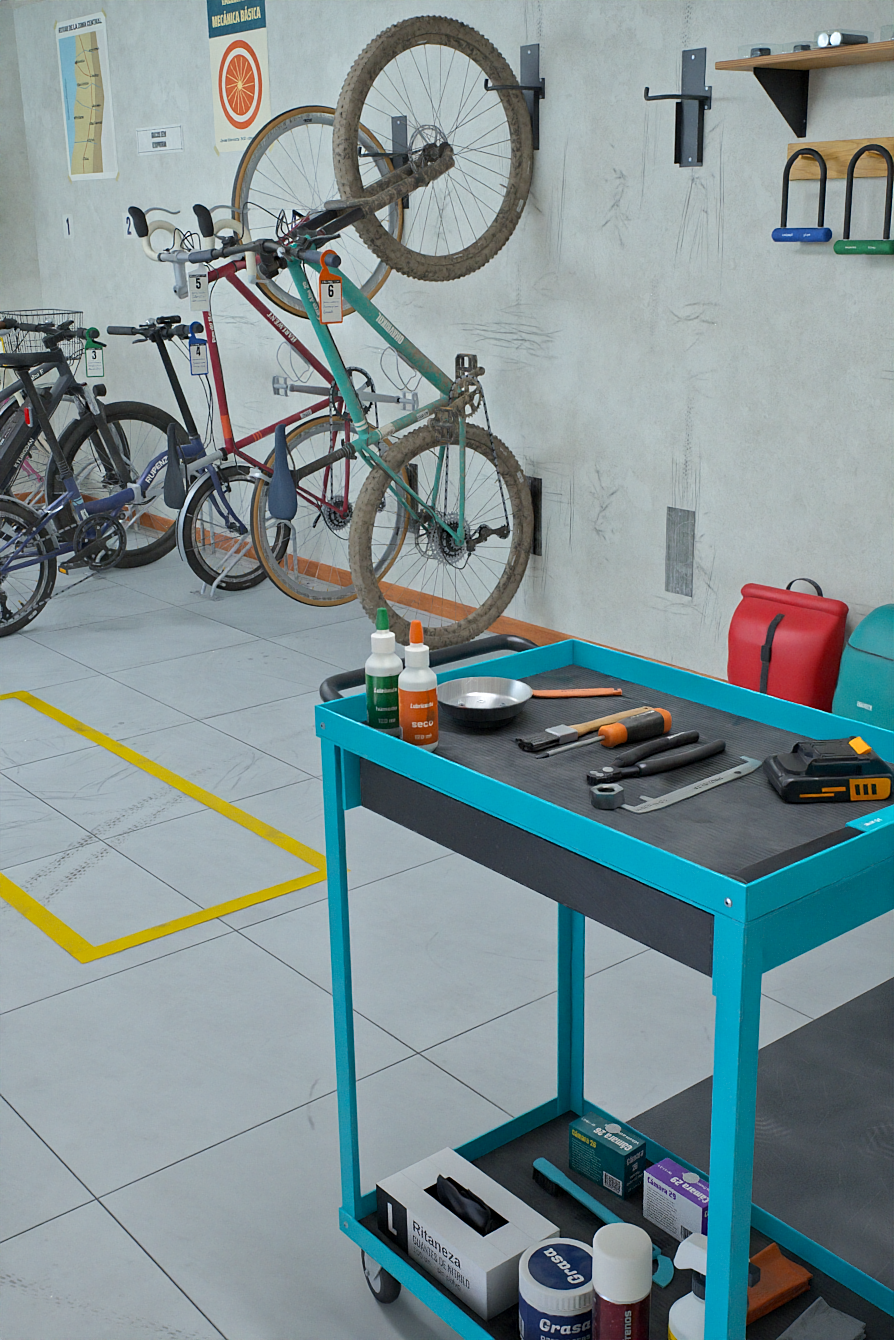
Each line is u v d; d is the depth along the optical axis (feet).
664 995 9.001
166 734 13.758
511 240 15.396
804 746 5.051
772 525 13.453
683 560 14.384
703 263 13.473
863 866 4.435
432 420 14.529
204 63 19.261
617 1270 5.183
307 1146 7.617
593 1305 5.324
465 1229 5.984
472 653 6.382
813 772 4.925
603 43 13.886
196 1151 7.598
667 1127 7.683
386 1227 6.284
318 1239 6.926
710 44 12.934
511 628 16.605
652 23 13.387
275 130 15.433
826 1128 7.649
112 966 9.498
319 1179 7.355
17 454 18.894
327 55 17.200
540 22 14.461
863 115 11.903
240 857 11.074
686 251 13.601
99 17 21.131
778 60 11.502
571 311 14.916
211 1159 7.530
